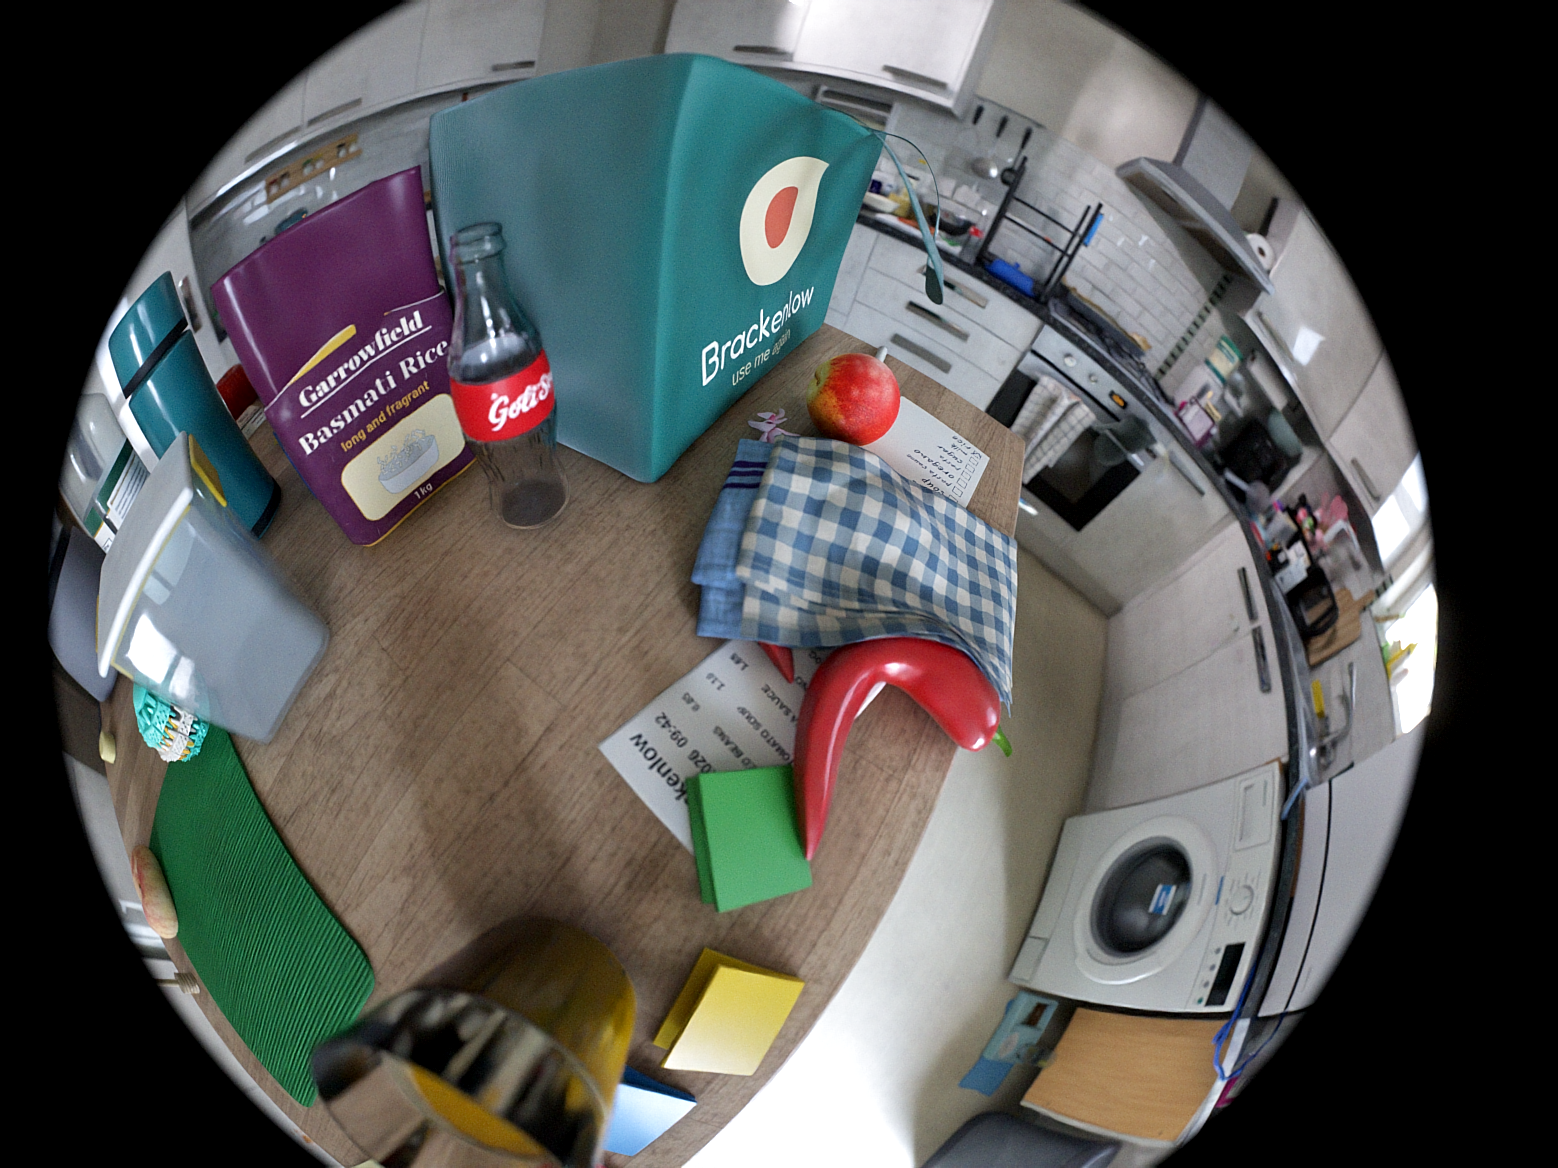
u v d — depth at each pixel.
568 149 0.101
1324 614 0.449
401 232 0.104
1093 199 0.698
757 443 0.280
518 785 0.180
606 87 0.074
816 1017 0.147
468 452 0.244
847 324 1.338
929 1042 0.737
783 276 0.273
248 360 0.075
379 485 0.192
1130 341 0.896
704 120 0.090
